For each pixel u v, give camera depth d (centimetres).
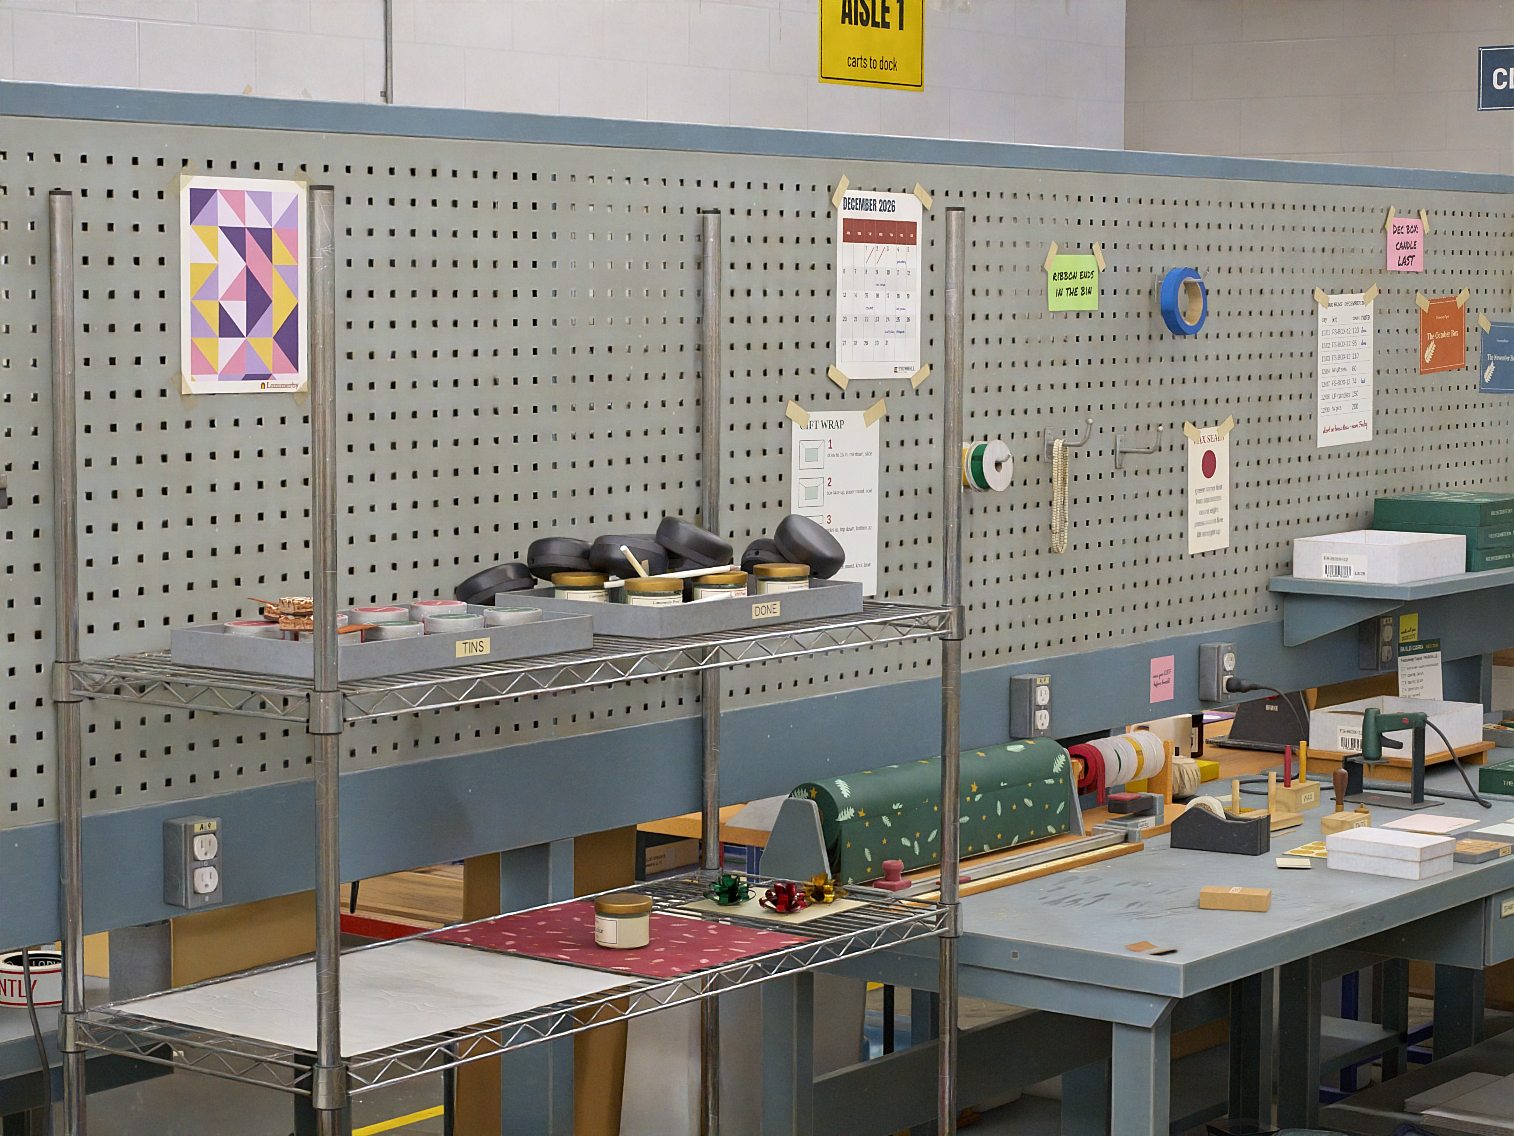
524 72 950.1
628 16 985.4
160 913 383.2
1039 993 439.1
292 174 393.3
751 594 437.3
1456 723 590.8
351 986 384.7
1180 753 621.0
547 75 958.1
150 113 374.9
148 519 378.3
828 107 1067.3
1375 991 753.2
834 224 480.1
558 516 435.2
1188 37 1192.7
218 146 383.6
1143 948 432.8
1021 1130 594.4
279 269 392.1
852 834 465.5
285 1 873.7
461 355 418.5
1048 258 525.3
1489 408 658.1
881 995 815.7
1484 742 599.4
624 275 443.1
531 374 429.3
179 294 380.1
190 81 848.8
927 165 498.0
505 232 423.8
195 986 385.1
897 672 499.4
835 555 429.7
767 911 430.7
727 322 461.4
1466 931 501.0
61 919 369.5
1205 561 571.6
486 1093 461.5
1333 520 608.2
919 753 505.2
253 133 387.9
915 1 1102.1
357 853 408.6
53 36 812.3
